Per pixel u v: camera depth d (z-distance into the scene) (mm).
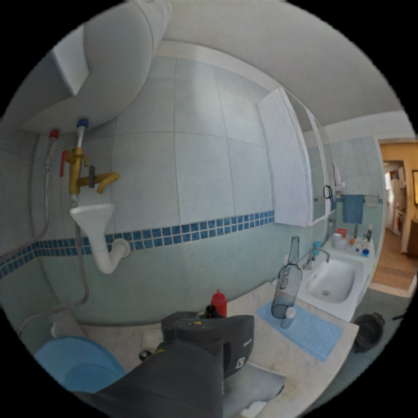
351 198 921
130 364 140
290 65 371
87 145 245
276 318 311
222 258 446
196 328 89
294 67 374
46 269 177
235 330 96
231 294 478
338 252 619
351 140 737
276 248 572
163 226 361
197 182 394
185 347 61
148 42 56
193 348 61
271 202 533
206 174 404
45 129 82
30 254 119
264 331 272
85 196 261
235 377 83
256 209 496
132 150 310
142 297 338
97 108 140
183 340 78
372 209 635
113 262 203
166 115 336
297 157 382
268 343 219
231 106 431
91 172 158
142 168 327
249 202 479
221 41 292
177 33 204
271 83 570
